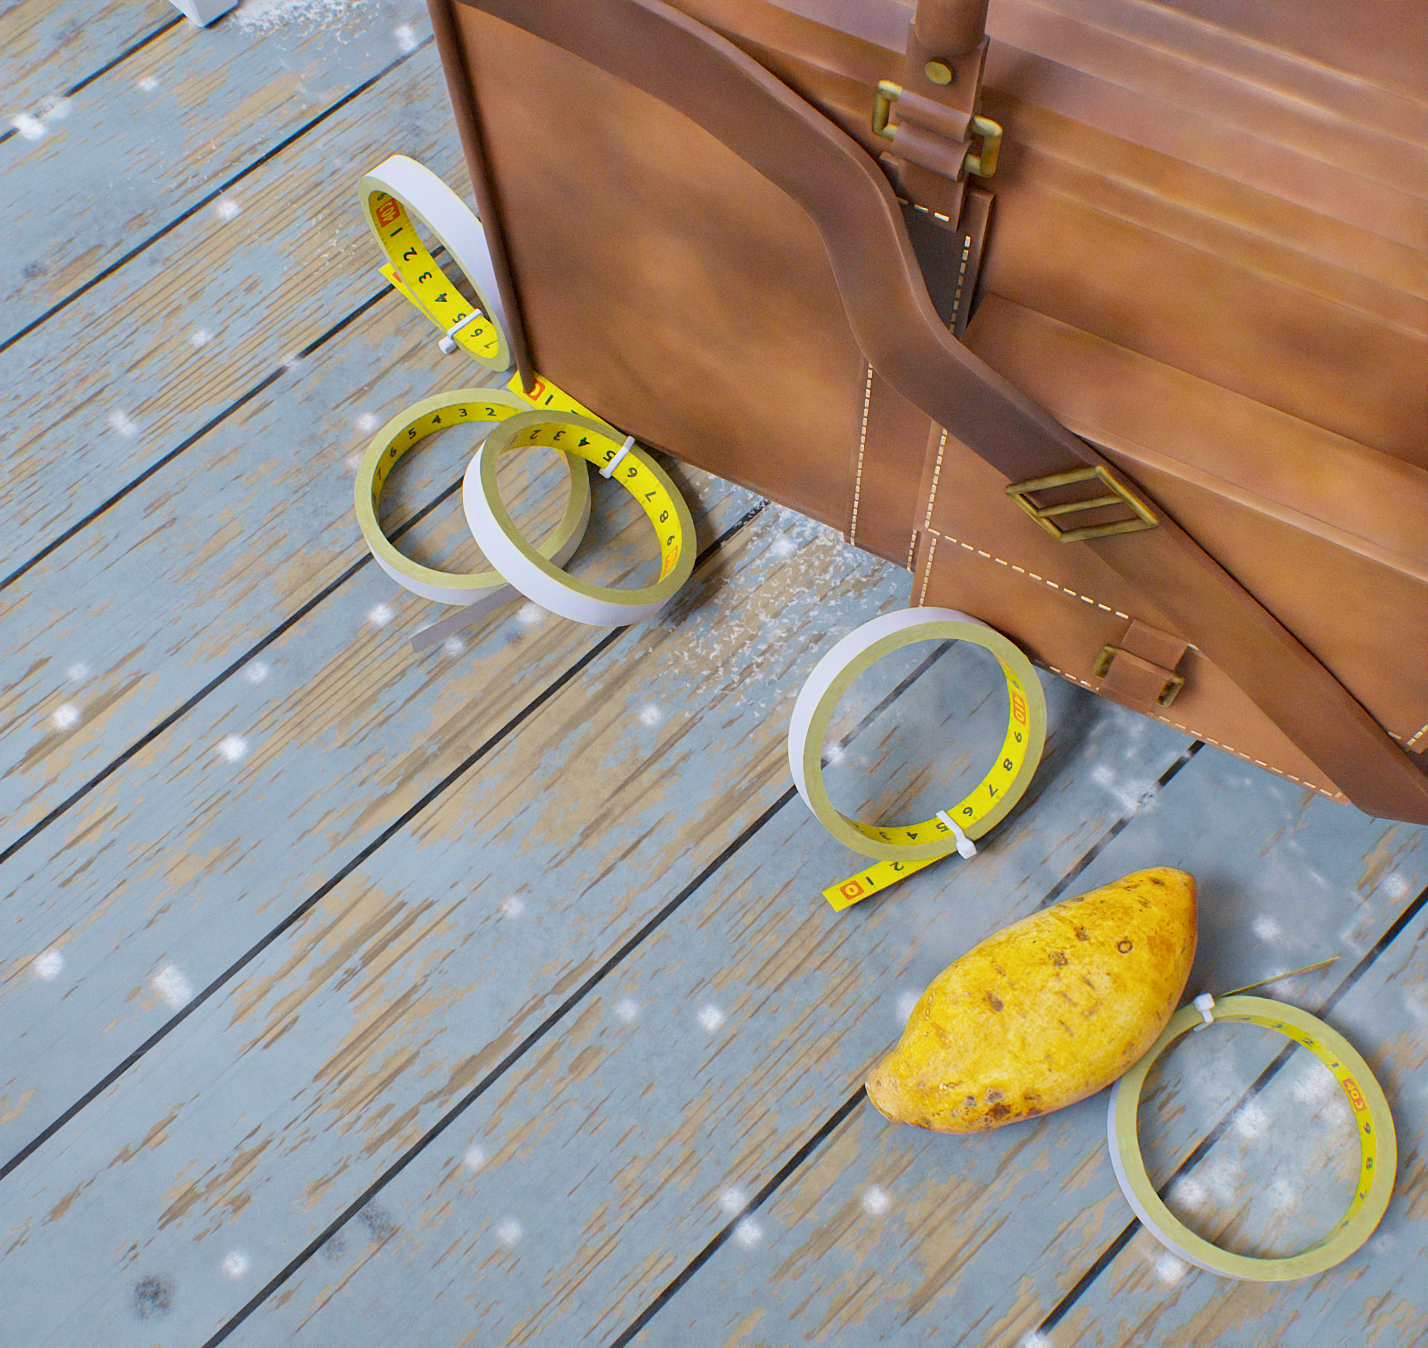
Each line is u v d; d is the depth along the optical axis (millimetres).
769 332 478
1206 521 400
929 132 362
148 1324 484
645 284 489
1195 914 494
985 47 333
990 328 408
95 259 637
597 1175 498
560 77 422
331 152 656
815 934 526
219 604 577
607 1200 495
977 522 455
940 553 490
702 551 581
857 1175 497
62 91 671
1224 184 350
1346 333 363
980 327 408
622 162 441
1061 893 530
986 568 484
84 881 538
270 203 646
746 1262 488
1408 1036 509
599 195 460
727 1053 512
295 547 586
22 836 545
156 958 528
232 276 633
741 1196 495
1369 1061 507
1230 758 547
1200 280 371
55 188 651
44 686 566
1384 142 338
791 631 568
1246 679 446
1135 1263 485
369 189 568
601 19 377
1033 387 401
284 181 650
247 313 626
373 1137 504
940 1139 500
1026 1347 476
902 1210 492
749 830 540
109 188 651
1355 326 360
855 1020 515
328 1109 508
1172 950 481
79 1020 520
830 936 526
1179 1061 508
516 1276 487
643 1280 486
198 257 637
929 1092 471
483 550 530
